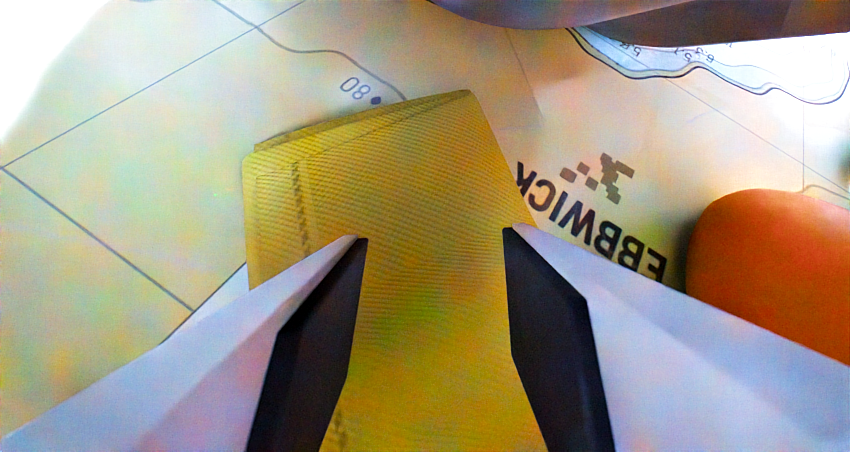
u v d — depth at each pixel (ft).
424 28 0.323
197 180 0.210
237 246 0.199
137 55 0.239
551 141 0.297
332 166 0.201
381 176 0.203
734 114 0.383
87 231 0.184
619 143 0.316
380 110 0.253
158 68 0.238
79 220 0.186
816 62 0.493
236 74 0.251
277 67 0.262
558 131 0.304
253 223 0.180
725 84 0.407
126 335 0.169
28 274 0.170
